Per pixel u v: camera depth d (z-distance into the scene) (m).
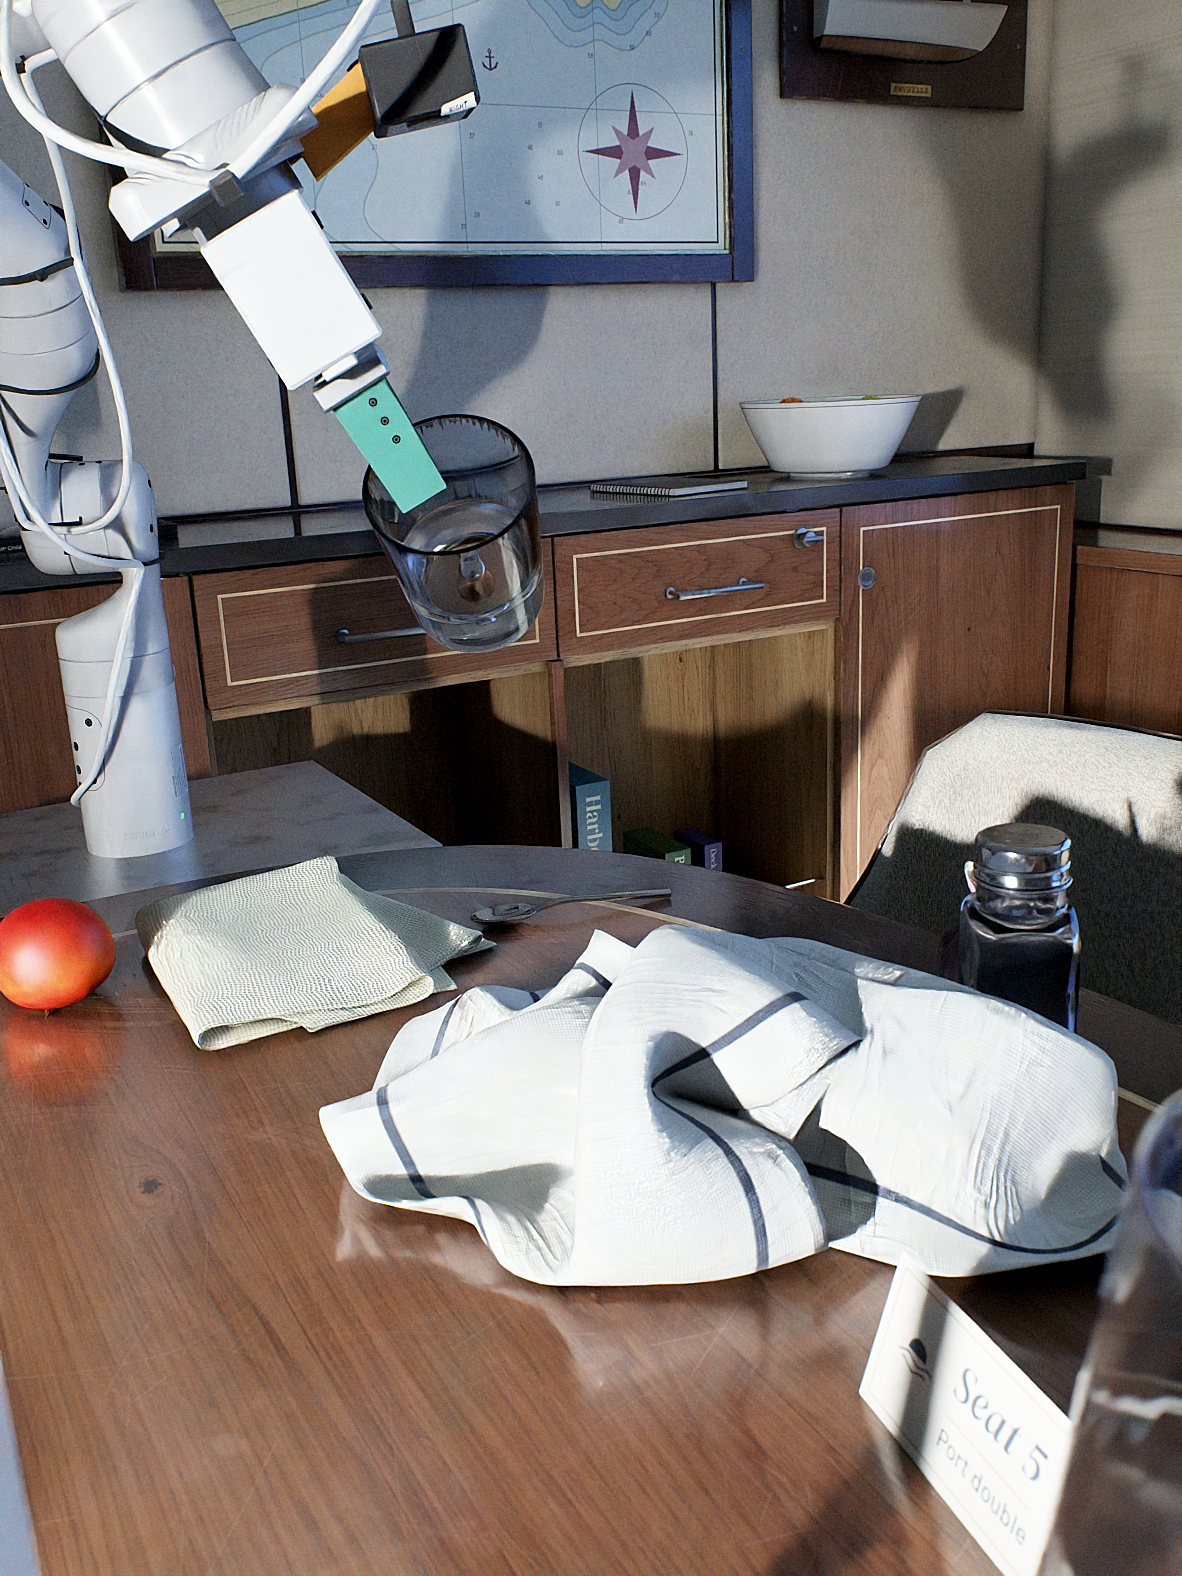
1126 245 2.541
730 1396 0.404
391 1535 0.361
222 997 0.645
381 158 2.061
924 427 2.669
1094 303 2.624
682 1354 0.422
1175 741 0.812
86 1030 0.655
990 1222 0.460
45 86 1.854
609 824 2.196
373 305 2.123
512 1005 0.610
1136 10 2.441
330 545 1.795
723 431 2.462
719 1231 0.435
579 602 1.997
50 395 1.033
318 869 0.780
